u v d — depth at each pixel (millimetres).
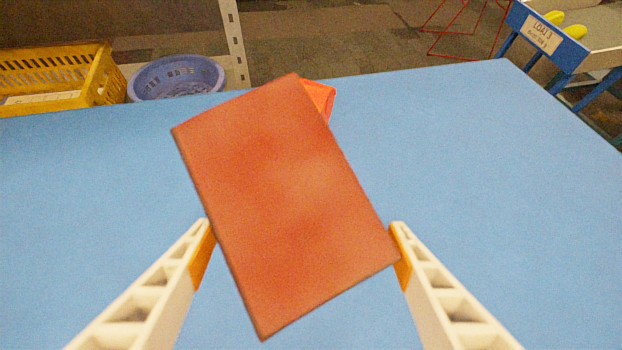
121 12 823
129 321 65
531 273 395
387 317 352
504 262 403
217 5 872
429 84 664
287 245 78
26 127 517
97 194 438
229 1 527
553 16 1068
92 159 479
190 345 323
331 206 81
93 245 389
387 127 565
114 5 804
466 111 609
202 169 83
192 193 448
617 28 1070
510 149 544
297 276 76
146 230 406
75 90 877
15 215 410
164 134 523
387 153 522
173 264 73
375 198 459
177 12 860
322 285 76
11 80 831
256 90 89
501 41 2274
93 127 525
